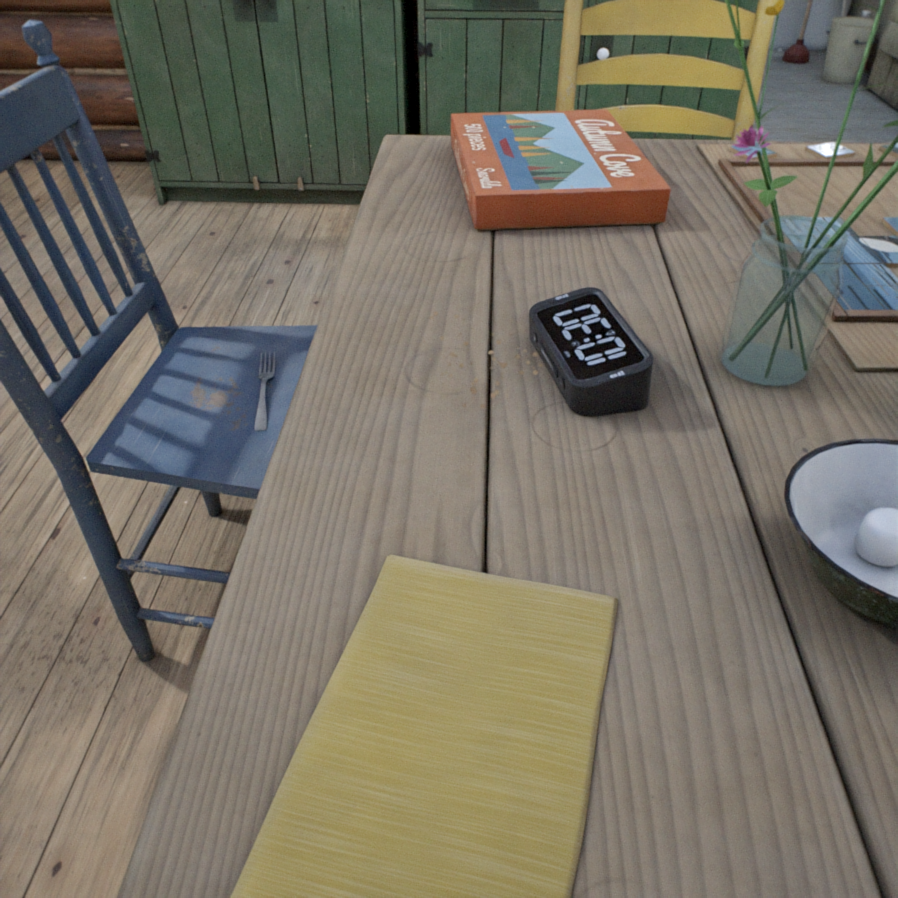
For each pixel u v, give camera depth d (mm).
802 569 528
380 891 369
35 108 1031
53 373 1052
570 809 400
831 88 3971
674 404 671
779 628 491
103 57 2926
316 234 2659
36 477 1714
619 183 933
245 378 1225
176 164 2748
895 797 408
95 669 1338
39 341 1024
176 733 439
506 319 779
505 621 489
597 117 1123
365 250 898
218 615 501
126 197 2905
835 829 395
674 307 797
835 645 481
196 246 2589
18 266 2481
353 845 385
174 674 1330
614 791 410
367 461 614
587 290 736
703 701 451
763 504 576
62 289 2365
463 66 2494
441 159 1122
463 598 504
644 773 418
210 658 474
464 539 550
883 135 3424
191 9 2435
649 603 506
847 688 458
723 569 528
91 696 1298
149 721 1262
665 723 440
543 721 438
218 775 418
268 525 560
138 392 1197
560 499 580
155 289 1291
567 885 373
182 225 2715
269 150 2701
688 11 1544
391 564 526
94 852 1106
